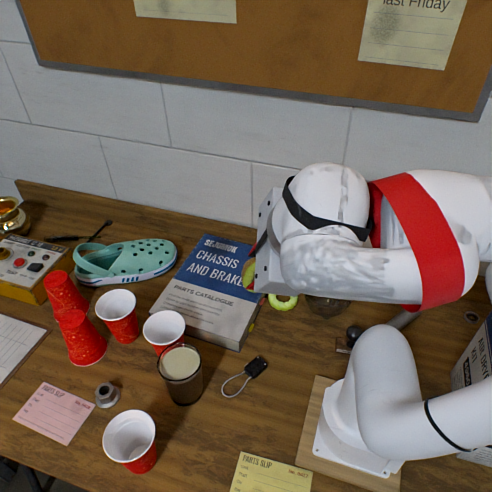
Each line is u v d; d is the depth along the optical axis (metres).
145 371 0.821
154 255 0.984
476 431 0.382
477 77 0.647
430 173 0.360
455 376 0.779
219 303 0.893
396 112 0.743
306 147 0.848
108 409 0.764
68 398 0.778
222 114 0.859
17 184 1.197
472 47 0.622
